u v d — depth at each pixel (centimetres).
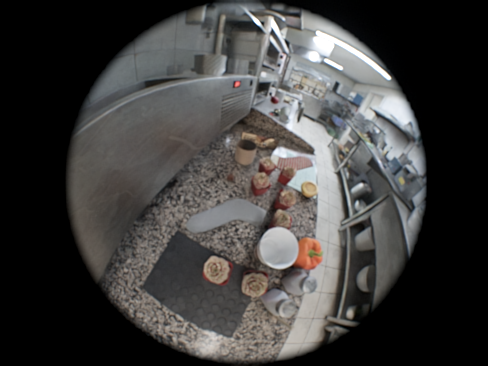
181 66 25.3
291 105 117.6
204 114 25.5
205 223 31.3
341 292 75.1
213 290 21.1
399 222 43.8
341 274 89.5
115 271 15.3
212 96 24.4
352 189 148.7
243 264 26.9
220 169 45.1
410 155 68.9
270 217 36.7
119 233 13.2
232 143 56.7
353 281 67.9
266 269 26.8
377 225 68.9
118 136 9.5
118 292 12.1
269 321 17.5
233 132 63.4
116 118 8.2
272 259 27.9
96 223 8.4
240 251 28.9
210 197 37.2
